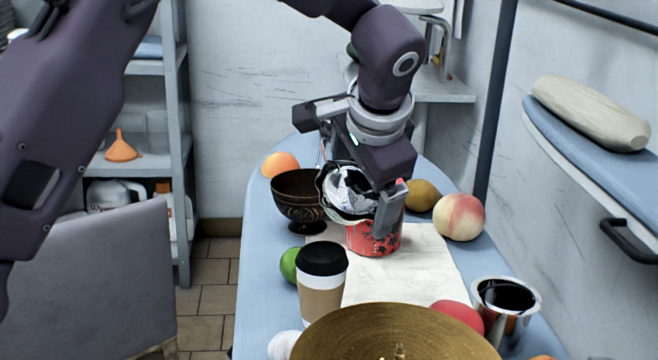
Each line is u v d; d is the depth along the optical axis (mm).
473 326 704
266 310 817
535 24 1579
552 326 1488
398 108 672
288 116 2626
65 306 1454
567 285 1413
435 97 1930
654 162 867
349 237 950
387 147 647
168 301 1659
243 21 2444
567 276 1413
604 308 1257
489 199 1911
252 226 1028
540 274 1553
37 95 360
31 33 381
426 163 1310
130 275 1546
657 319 1086
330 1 516
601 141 887
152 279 1596
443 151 2412
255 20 2447
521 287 724
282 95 2585
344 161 793
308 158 1312
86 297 1483
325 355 608
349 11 556
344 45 2519
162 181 2431
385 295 856
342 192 775
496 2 1848
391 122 611
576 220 1371
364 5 561
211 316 2294
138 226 1516
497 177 1844
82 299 1477
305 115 613
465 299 855
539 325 809
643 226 750
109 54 388
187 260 2397
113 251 1491
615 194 795
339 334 638
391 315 671
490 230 1903
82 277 1458
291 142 1396
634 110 1153
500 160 1819
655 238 726
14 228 383
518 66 1687
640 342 1136
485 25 1942
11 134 360
